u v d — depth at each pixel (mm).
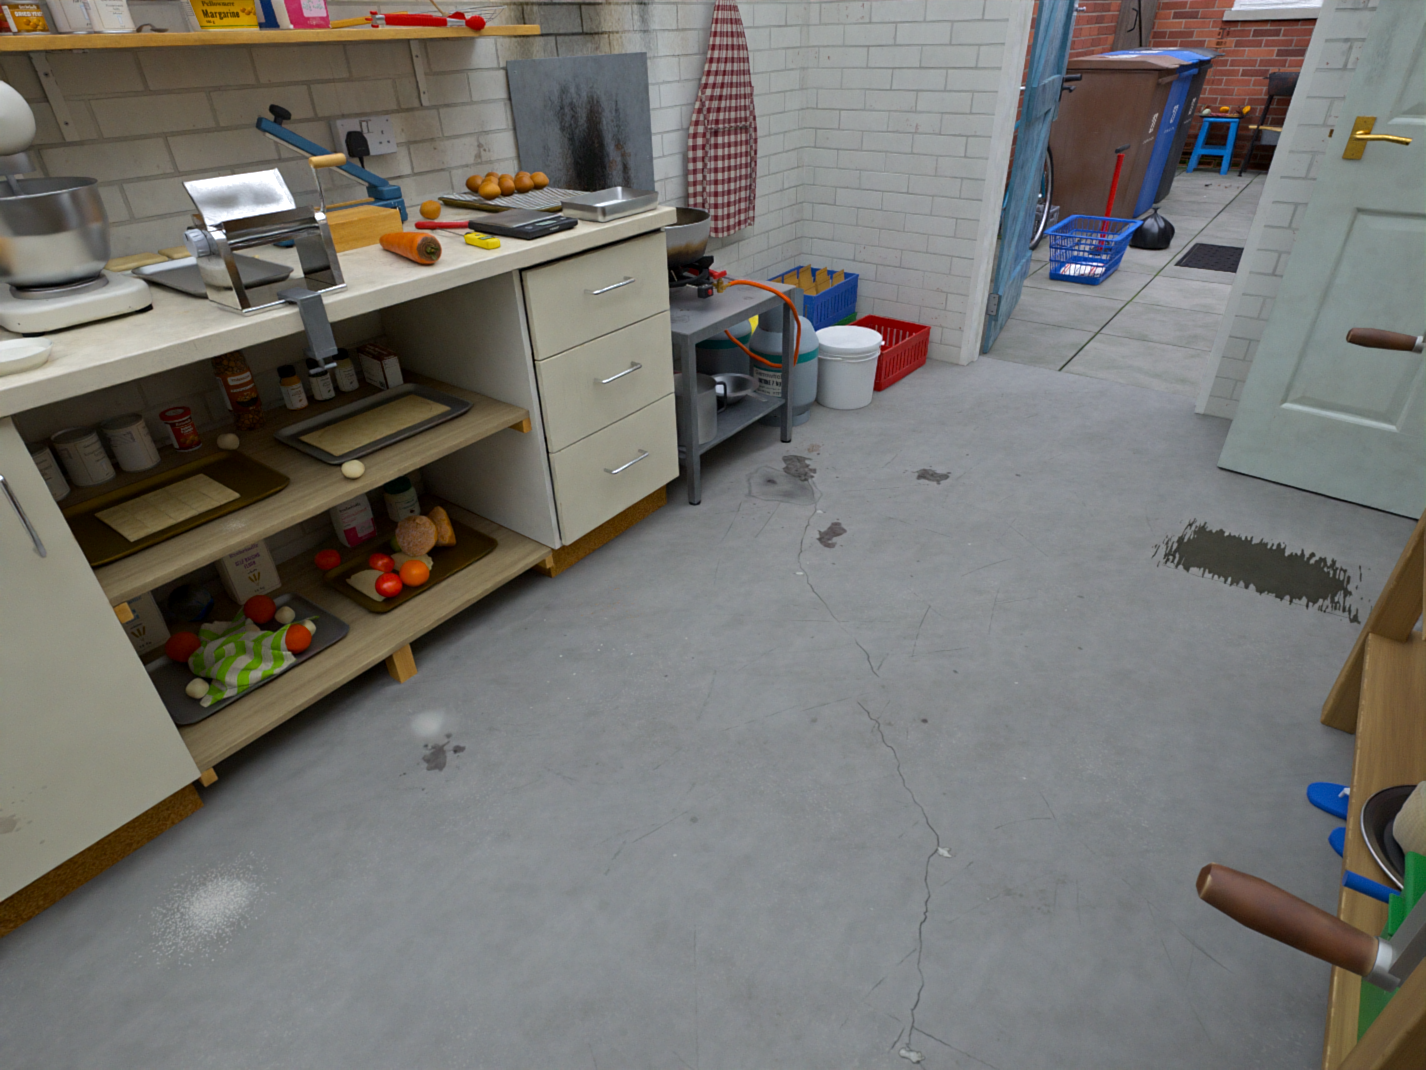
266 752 1721
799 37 3256
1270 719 1732
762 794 1595
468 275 1619
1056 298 4324
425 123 2100
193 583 1979
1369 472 2402
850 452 2845
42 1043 1235
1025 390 3275
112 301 1320
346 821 1565
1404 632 1549
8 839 1281
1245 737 1691
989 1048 1195
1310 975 1275
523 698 1839
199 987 1300
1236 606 2061
